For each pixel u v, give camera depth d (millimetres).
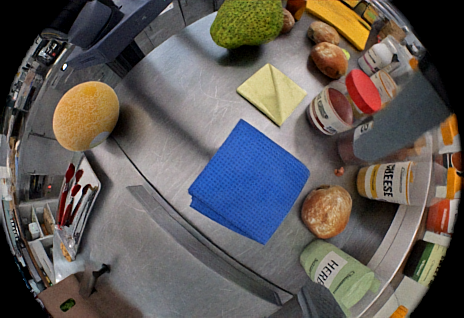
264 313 174
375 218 191
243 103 240
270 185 223
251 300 176
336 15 239
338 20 237
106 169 236
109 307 170
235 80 242
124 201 182
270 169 224
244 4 129
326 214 179
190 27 249
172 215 233
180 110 240
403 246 83
